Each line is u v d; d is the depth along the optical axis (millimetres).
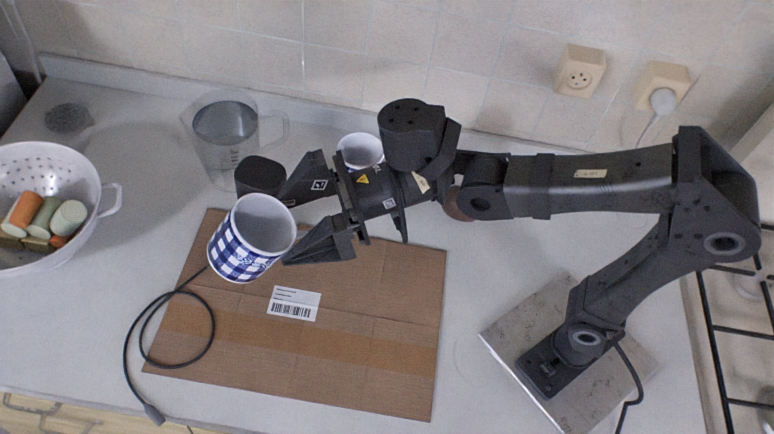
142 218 954
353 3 912
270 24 965
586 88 929
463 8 892
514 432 823
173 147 1048
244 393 809
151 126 1071
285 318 877
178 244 934
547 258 1006
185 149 1049
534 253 1008
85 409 935
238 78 1075
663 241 618
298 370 832
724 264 1084
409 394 832
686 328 957
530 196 611
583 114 1031
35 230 828
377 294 920
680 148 548
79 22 1014
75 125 1036
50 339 819
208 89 1084
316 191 719
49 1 985
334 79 1044
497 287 959
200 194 996
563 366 868
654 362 901
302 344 856
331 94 1075
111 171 1001
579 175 597
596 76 907
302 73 1043
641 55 916
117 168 1006
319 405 812
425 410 821
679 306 981
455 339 896
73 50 1070
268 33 981
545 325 916
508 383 864
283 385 817
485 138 1091
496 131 1094
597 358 882
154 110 1095
